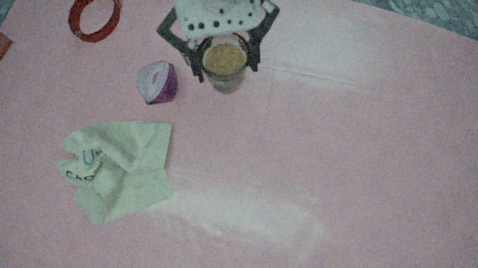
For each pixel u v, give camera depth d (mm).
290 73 359
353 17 389
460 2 413
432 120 344
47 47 373
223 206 313
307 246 301
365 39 378
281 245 301
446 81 362
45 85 356
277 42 372
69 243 297
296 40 375
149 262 295
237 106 346
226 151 331
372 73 361
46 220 304
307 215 311
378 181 321
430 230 303
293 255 298
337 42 375
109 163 298
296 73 360
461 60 374
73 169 252
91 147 252
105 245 298
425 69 367
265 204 314
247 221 308
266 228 307
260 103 348
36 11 397
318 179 322
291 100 349
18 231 298
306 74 359
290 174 324
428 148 333
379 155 330
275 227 307
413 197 315
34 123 339
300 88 354
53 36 379
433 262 292
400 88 356
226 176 322
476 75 367
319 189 318
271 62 363
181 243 301
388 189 318
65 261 291
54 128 338
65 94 351
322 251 299
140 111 344
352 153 331
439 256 294
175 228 306
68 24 386
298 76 358
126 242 300
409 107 348
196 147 332
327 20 386
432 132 339
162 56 366
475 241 297
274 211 312
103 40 374
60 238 299
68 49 371
